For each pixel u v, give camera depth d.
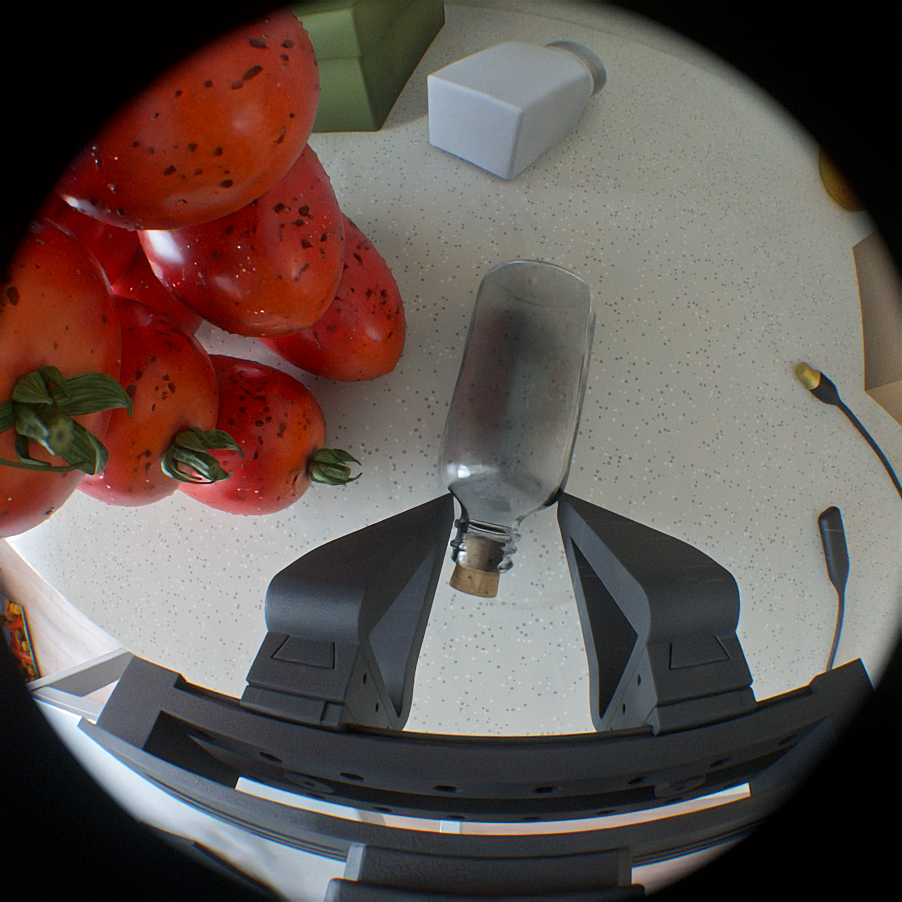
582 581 0.113
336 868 0.216
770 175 0.164
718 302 0.157
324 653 0.069
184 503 0.155
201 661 0.149
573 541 0.124
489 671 0.147
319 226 0.079
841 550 0.134
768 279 0.158
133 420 0.066
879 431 0.149
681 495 0.150
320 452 0.124
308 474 0.129
